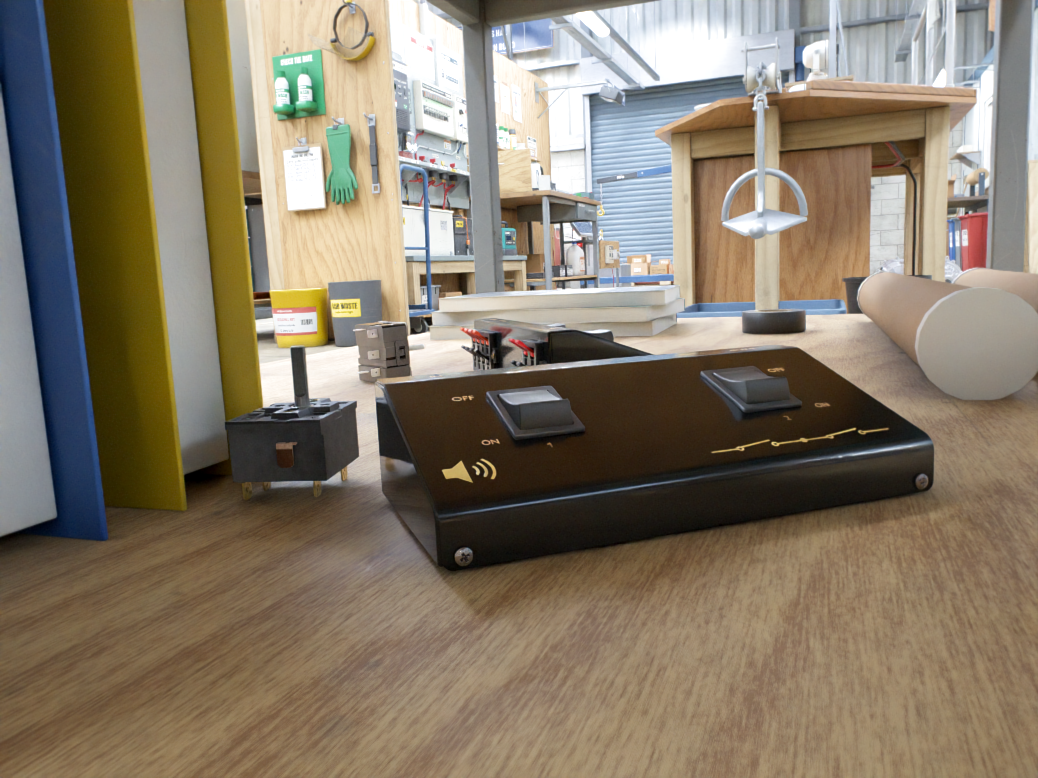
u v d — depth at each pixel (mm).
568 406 277
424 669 179
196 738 156
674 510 258
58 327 273
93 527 281
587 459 261
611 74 12671
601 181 9614
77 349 272
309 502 319
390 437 289
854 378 575
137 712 167
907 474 288
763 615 199
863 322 1048
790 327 939
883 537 250
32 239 271
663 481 256
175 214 334
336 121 3892
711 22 12534
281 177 4102
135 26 313
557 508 244
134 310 307
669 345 868
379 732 155
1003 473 314
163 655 192
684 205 3022
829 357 701
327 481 351
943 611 196
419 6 5479
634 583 222
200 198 347
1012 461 331
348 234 4018
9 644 202
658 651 183
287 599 222
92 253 309
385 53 3806
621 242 13228
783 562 233
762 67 2353
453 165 5582
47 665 190
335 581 234
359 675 178
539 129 7764
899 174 4019
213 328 355
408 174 5074
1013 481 303
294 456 316
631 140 12979
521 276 5933
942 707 155
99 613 219
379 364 660
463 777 140
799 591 212
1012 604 198
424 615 208
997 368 465
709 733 150
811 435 286
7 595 235
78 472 280
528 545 242
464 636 195
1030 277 679
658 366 327
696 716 156
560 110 13547
